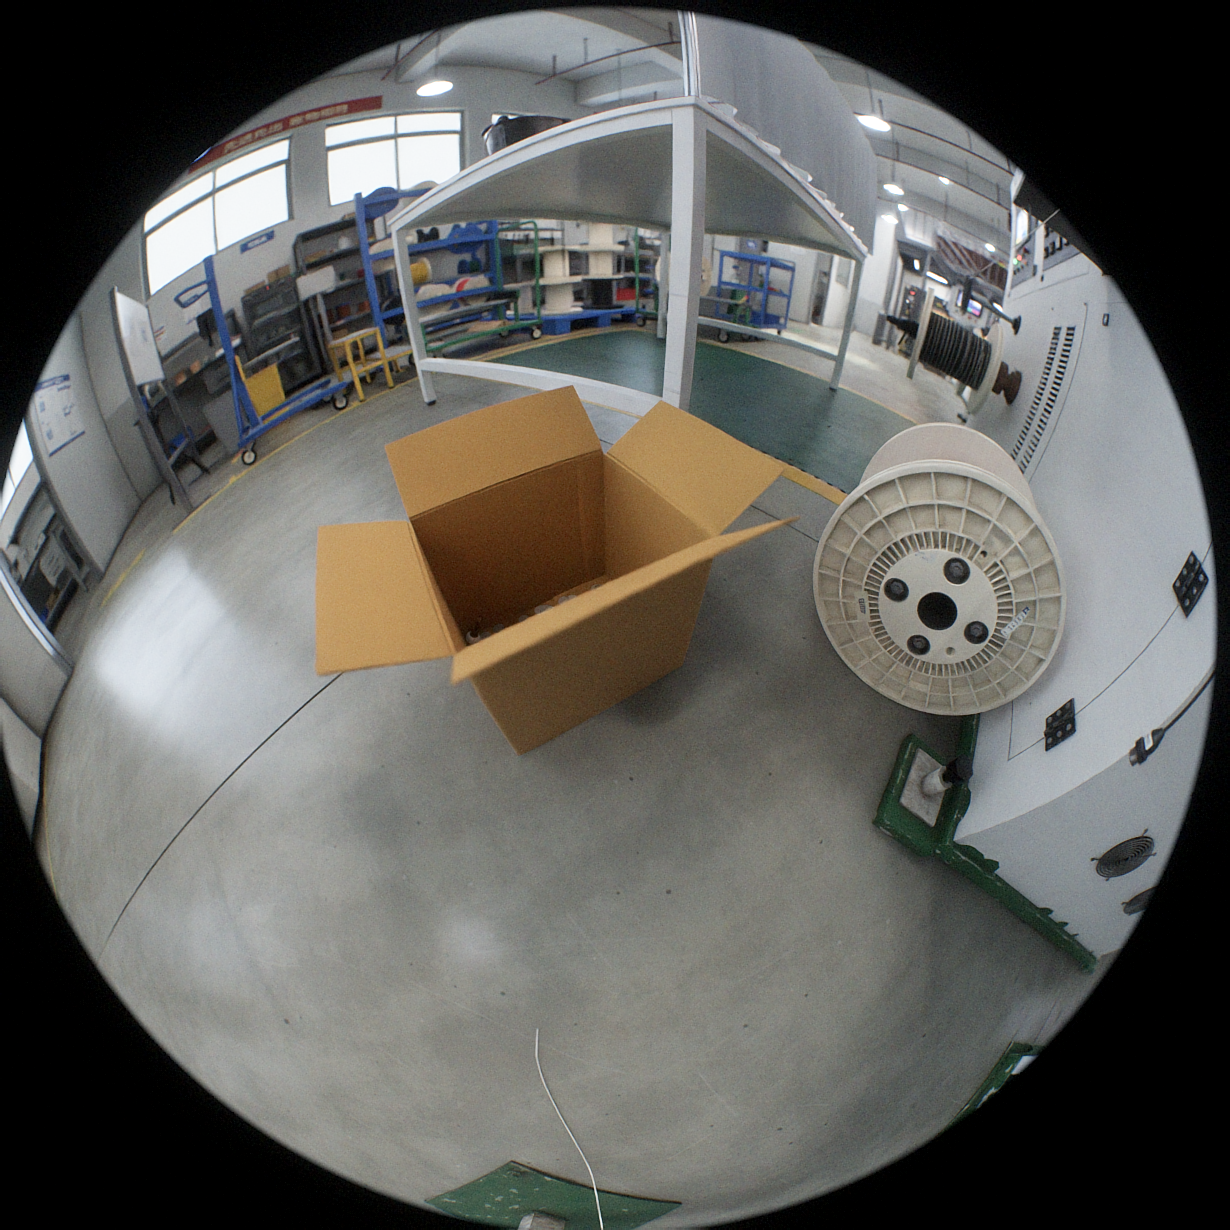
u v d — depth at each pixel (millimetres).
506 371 909
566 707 446
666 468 423
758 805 428
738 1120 129
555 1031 251
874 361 3016
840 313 5766
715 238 3079
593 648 383
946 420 1781
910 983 217
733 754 474
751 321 2570
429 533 426
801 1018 233
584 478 496
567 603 291
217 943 205
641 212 1085
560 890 371
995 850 241
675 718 511
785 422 1180
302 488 1000
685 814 428
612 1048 235
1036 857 177
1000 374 545
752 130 2025
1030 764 227
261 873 321
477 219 867
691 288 467
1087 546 209
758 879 367
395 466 393
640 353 1794
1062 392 249
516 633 241
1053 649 228
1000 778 277
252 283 1476
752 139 233
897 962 249
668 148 344
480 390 1429
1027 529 218
